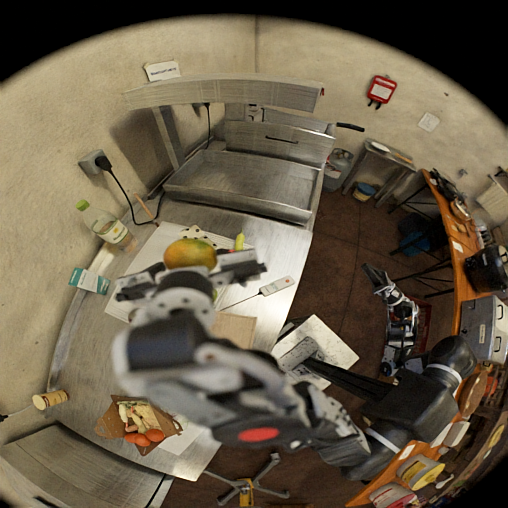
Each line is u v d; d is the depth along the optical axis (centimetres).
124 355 10.0
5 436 21.5
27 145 17.4
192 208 67.5
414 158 93.7
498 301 39.0
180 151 58.9
